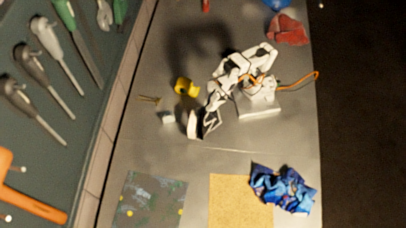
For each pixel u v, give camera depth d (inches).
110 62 34.05
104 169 37.07
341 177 72.98
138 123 40.26
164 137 39.40
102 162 36.22
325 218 67.91
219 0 52.64
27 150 19.55
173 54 46.19
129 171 36.82
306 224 34.42
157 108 41.47
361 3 106.42
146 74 44.21
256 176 36.52
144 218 34.11
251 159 38.32
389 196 70.56
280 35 47.30
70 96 25.44
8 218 13.89
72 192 27.20
